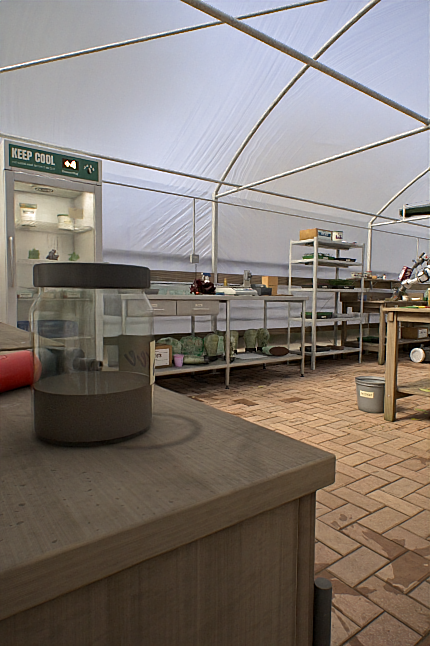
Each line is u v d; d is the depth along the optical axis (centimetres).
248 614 20.8
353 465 216.6
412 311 275.0
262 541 21.1
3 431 26.7
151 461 22.1
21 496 18.1
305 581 23.9
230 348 400.3
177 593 18.2
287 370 495.6
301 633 24.0
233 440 25.4
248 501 19.6
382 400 312.5
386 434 266.4
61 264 23.4
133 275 25.0
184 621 18.5
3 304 292.4
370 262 638.6
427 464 218.9
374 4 296.1
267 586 21.5
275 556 21.7
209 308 374.6
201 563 18.9
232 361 401.9
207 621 19.3
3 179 278.6
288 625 22.7
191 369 367.1
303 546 23.6
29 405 33.0
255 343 477.2
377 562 137.4
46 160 289.2
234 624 20.3
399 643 105.3
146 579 17.2
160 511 17.0
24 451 23.3
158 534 16.7
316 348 545.1
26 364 37.9
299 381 431.1
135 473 20.6
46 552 14.2
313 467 22.2
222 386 403.7
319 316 510.2
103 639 16.2
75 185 301.9
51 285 23.7
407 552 143.0
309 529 23.9
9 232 278.0
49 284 23.7
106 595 16.2
